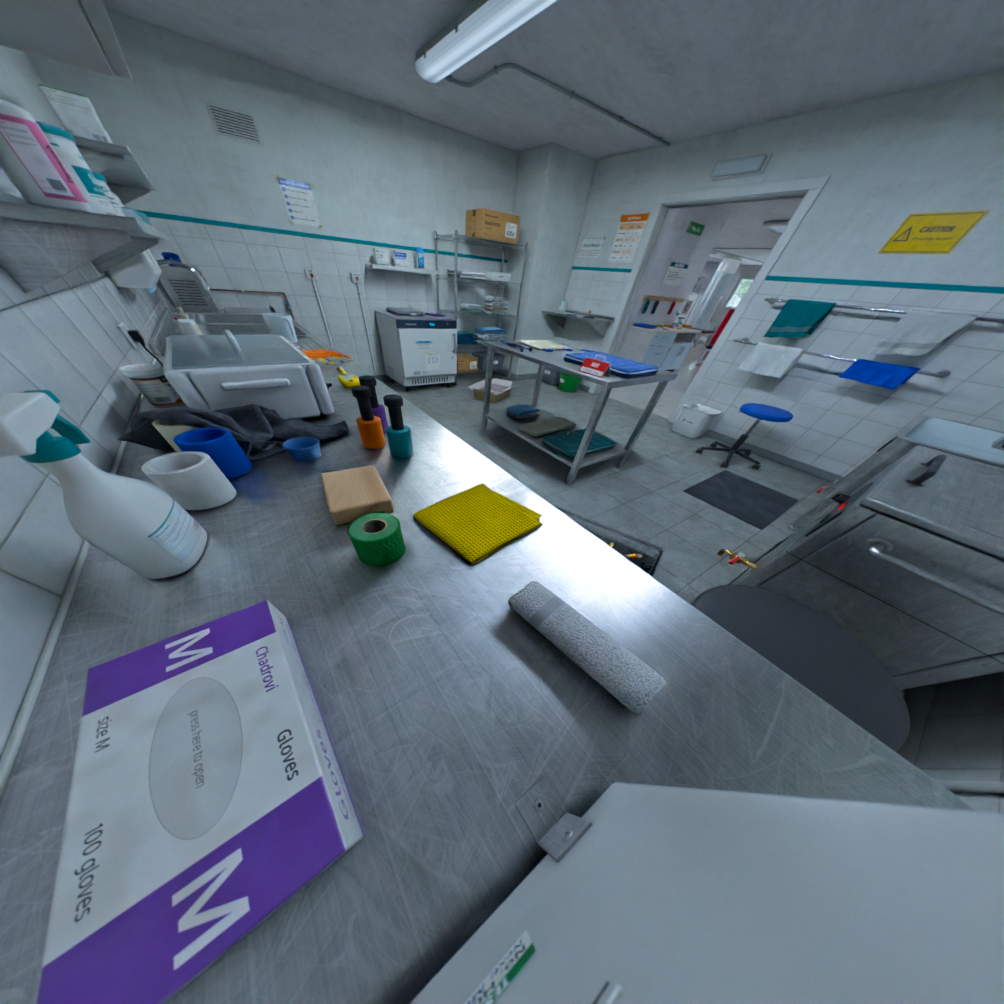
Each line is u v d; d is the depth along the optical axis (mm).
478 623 377
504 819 242
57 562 376
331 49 1721
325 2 1412
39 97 1406
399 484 605
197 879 175
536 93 1939
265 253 2450
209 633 287
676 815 151
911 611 762
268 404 731
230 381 662
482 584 425
